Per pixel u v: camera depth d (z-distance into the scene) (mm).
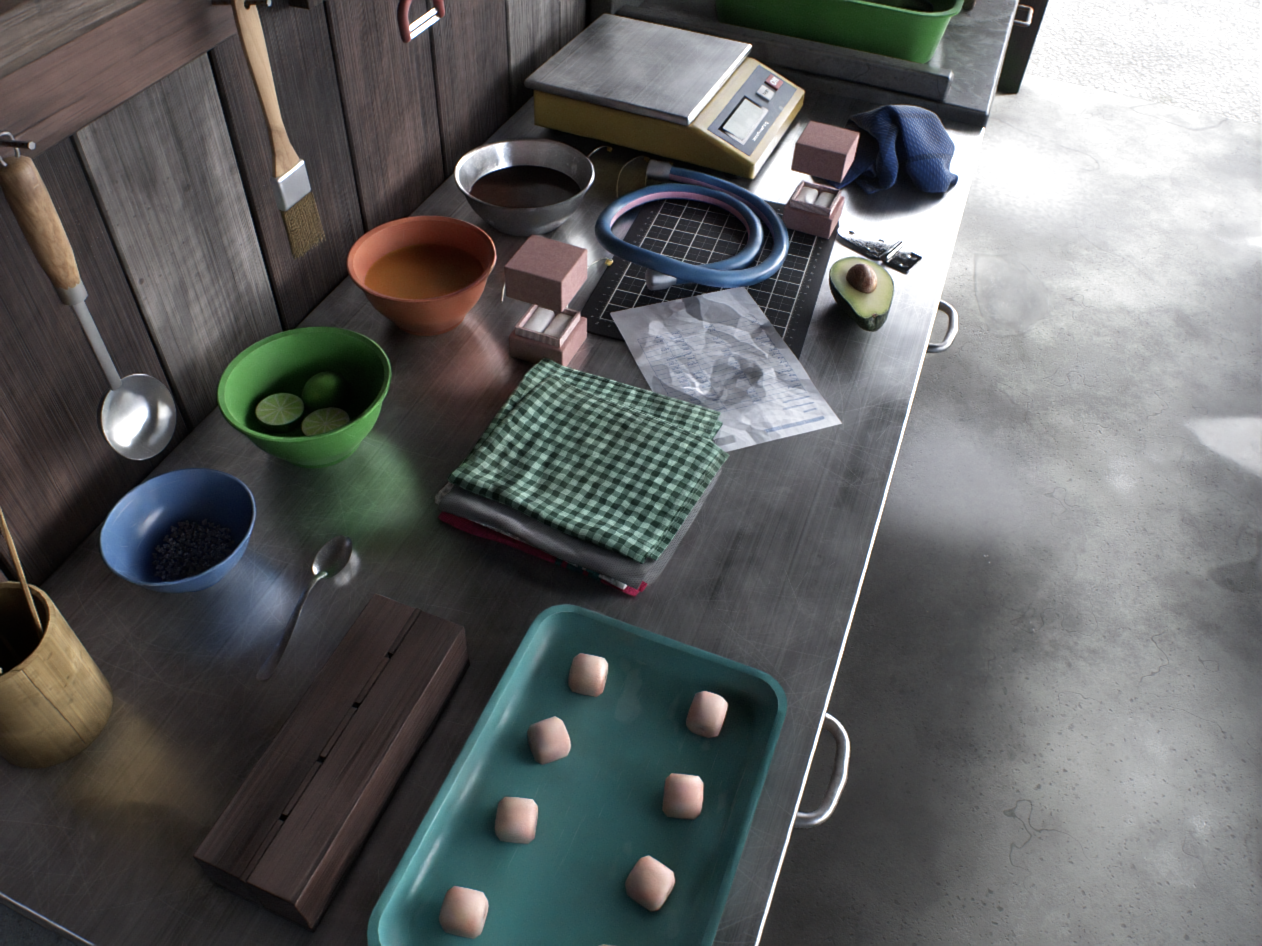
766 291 985
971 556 1810
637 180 1131
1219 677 1643
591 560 712
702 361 906
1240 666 1660
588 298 971
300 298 929
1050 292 2402
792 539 767
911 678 1625
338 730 586
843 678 1621
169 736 631
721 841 593
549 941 551
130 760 618
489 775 619
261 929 551
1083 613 1728
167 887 565
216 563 721
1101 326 2315
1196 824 1458
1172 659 1666
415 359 899
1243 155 2961
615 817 603
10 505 669
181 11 649
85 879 565
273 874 525
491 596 719
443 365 894
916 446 2006
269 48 780
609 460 785
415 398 863
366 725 589
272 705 651
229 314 837
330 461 793
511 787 614
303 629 693
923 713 1580
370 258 923
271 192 840
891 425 861
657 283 964
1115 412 2103
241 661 673
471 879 573
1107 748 1545
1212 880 1398
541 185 1067
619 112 1130
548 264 834
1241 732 1570
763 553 756
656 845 592
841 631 709
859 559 756
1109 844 1434
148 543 718
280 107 816
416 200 1080
